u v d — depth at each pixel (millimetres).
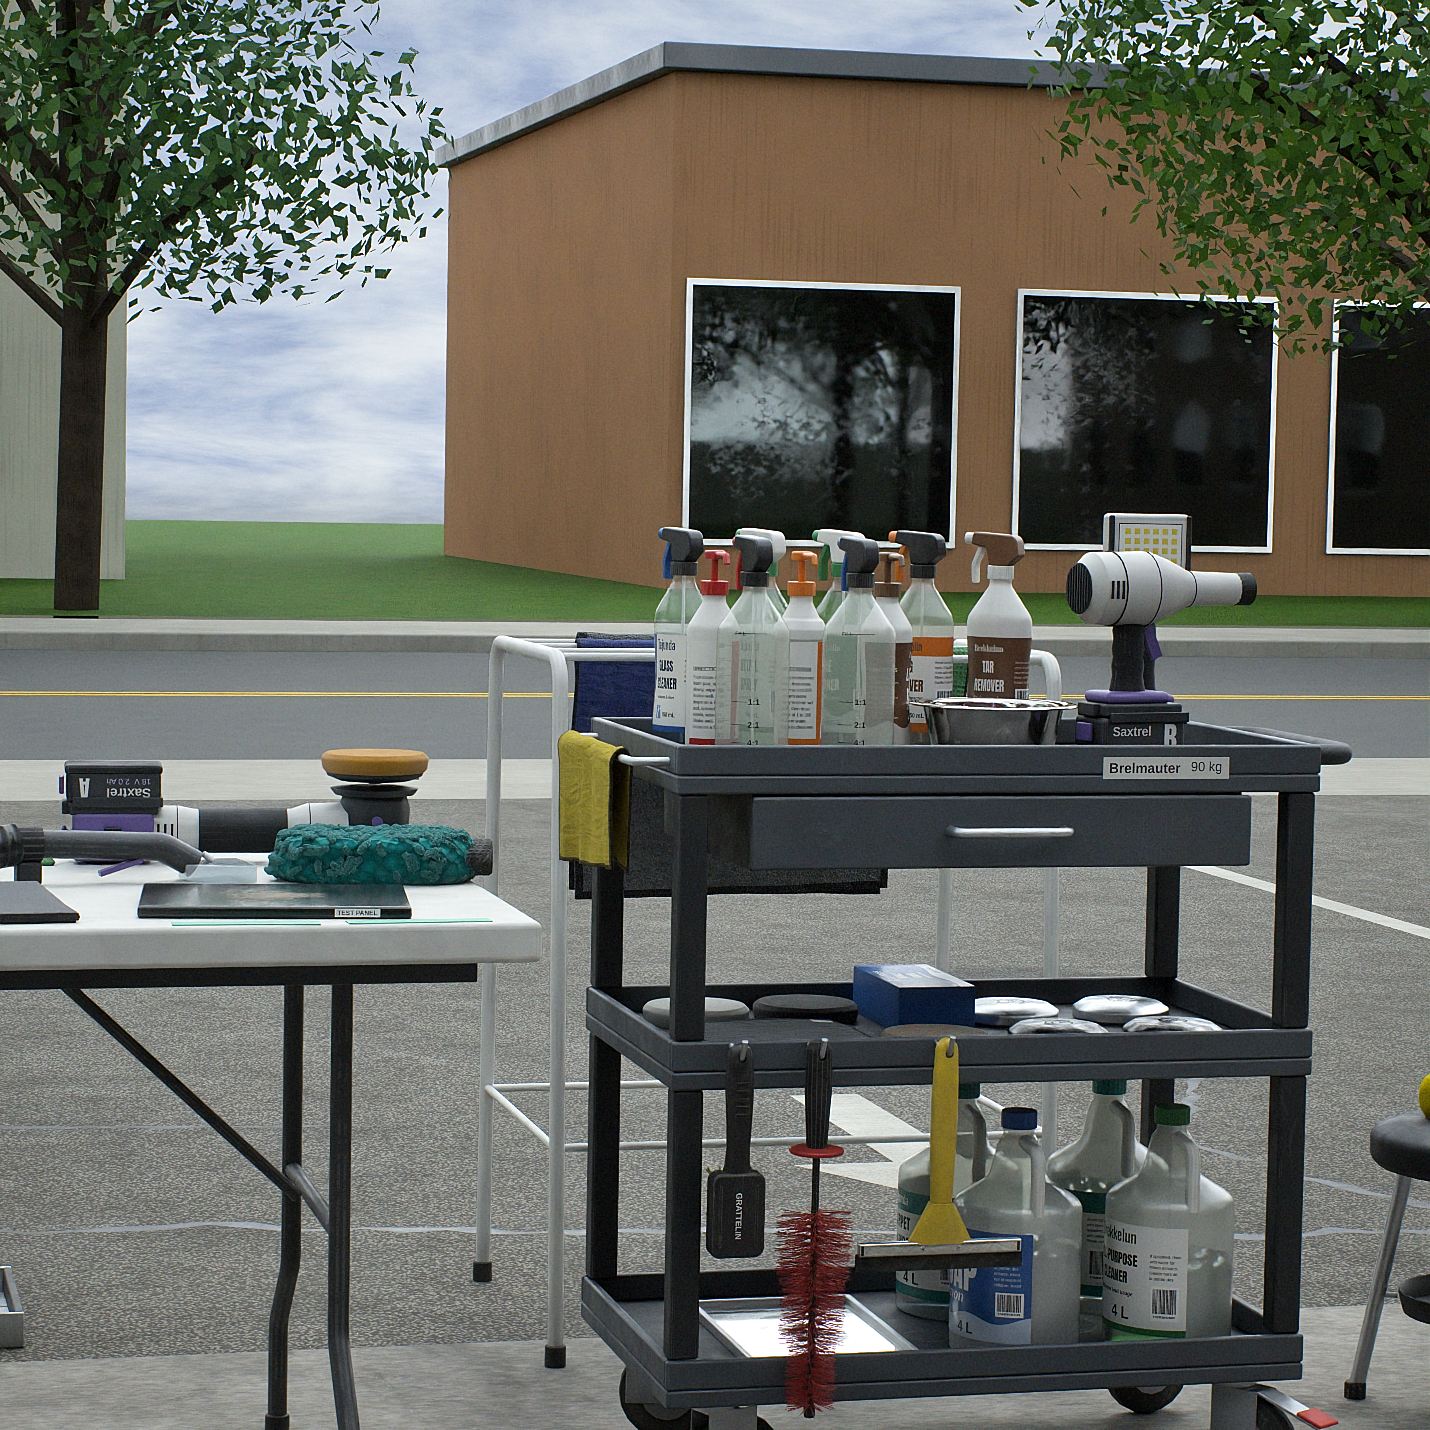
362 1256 5681
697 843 4180
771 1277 4716
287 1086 4508
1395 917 10385
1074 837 4286
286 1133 4512
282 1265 4530
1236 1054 4361
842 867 4217
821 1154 4167
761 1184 4172
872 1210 6111
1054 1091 5171
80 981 3934
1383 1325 5346
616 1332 4464
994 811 4259
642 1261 5683
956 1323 4414
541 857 11553
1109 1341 4353
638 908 10257
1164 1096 4805
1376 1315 4899
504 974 8871
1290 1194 4395
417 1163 6446
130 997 8373
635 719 4619
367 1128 6777
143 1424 4666
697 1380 4220
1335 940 9837
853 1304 4627
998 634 4627
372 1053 7642
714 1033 4323
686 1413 4628
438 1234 5854
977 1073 4280
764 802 4188
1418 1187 6401
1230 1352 4386
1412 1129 4795
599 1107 4613
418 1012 8227
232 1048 7673
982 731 4414
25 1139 6603
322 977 4000
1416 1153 4741
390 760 4496
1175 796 4316
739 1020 4423
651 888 5466
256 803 13200
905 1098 7215
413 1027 8006
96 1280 5480
